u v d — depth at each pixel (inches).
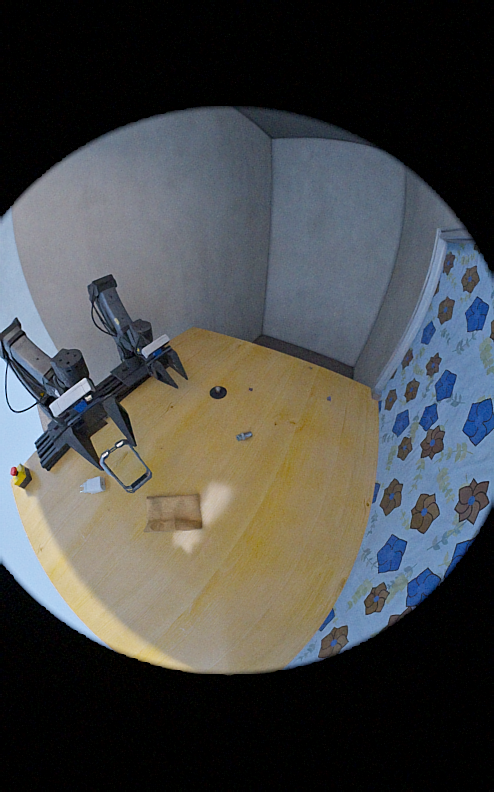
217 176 25.32
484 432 3.28
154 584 9.25
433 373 11.20
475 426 4.31
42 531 9.60
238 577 10.39
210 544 12.74
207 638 5.23
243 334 79.24
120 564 10.08
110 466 17.77
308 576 9.77
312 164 26.68
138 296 30.58
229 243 44.15
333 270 56.18
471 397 5.25
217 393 25.98
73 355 10.23
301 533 13.07
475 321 4.63
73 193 8.70
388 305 44.25
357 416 22.75
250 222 46.00
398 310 34.71
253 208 42.87
